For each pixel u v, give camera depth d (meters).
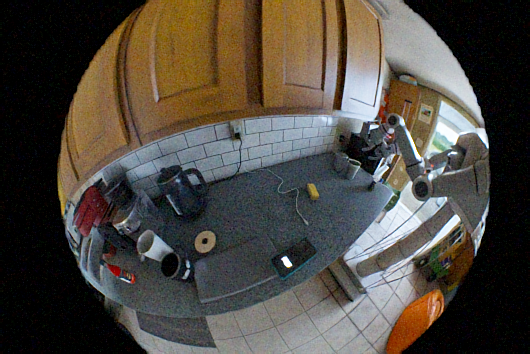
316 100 0.295
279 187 0.598
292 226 0.418
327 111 0.359
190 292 0.196
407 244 0.329
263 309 0.626
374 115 0.475
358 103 0.372
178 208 0.361
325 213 0.460
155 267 0.218
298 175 0.682
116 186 0.158
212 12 0.066
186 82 0.150
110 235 0.133
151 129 0.155
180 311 0.132
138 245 0.170
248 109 0.256
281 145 0.717
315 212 0.467
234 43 0.136
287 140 0.715
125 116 0.109
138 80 0.083
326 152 0.956
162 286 0.175
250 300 0.212
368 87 0.349
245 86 0.205
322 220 0.433
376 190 0.557
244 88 0.206
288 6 0.094
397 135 0.288
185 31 0.075
